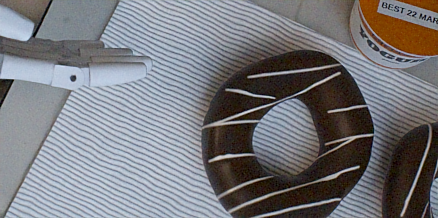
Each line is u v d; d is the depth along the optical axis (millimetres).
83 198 547
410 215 508
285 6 583
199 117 560
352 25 556
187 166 552
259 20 577
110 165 553
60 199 548
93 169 552
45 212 546
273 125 558
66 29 582
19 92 570
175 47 573
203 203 545
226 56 571
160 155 554
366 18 506
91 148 556
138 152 555
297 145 554
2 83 1494
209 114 533
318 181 520
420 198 513
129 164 553
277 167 551
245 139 528
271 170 550
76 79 421
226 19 578
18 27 370
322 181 519
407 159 517
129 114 561
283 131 557
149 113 561
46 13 585
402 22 505
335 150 524
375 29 504
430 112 558
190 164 552
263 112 539
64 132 559
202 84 566
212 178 526
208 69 569
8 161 558
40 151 556
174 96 564
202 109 561
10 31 369
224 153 522
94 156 555
